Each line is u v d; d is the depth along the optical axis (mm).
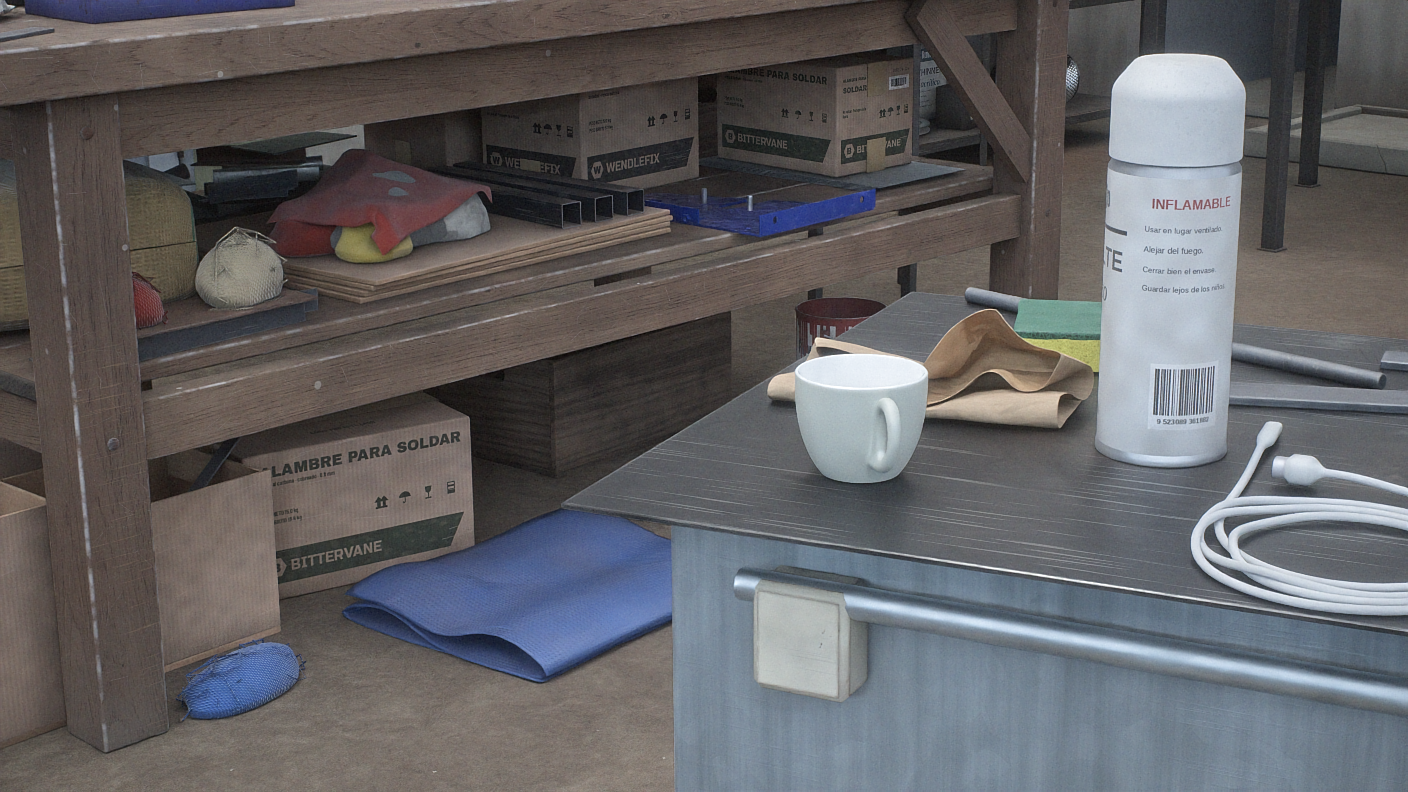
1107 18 7481
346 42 2629
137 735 2635
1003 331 1182
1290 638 943
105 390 2515
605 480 1068
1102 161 6516
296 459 3056
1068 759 1006
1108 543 975
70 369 2480
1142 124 1042
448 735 2654
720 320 3881
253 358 4383
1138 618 973
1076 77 6706
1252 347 1267
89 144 2442
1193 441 1078
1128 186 1055
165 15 2609
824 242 3437
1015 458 1097
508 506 3483
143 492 2578
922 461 1093
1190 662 937
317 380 2764
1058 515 1012
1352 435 1130
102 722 2598
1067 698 999
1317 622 890
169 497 2805
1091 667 989
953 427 1150
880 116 3810
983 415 1144
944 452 1108
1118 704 988
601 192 3375
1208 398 1075
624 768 2562
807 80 3769
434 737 2648
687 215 3435
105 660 2582
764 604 1025
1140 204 1051
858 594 1007
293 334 2809
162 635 2831
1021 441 1125
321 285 3000
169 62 2458
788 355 4373
